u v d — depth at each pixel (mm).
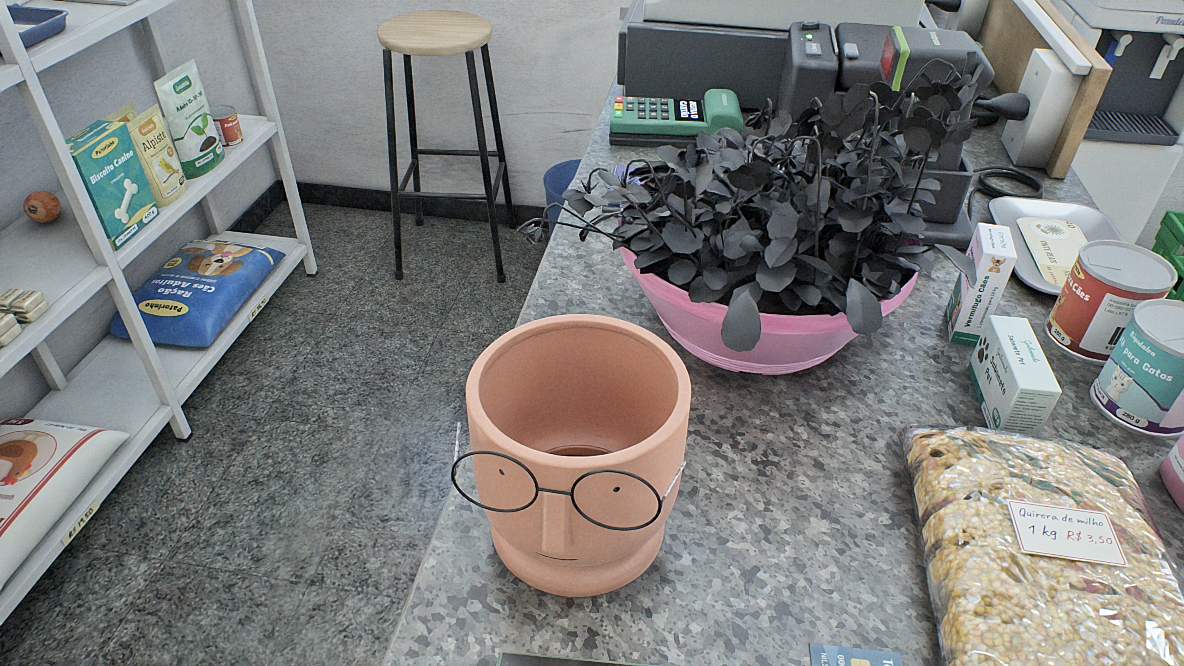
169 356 1916
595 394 548
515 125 2432
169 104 1719
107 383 1838
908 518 550
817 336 586
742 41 1021
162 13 2059
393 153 2160
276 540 1653
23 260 1556
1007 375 594
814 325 572
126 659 1445
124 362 1896
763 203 585
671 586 505
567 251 804
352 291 2338
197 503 1723
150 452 1834
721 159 698
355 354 2118
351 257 2477
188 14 2159
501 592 499
